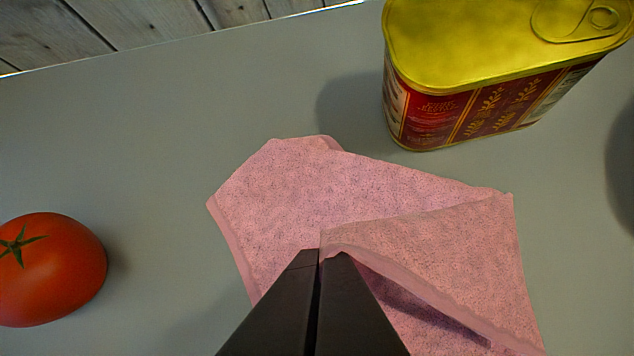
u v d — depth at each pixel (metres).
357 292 0.087
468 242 0.166
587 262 0.201
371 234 0.136
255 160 0.232
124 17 0.254
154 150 0.257
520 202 0.215
